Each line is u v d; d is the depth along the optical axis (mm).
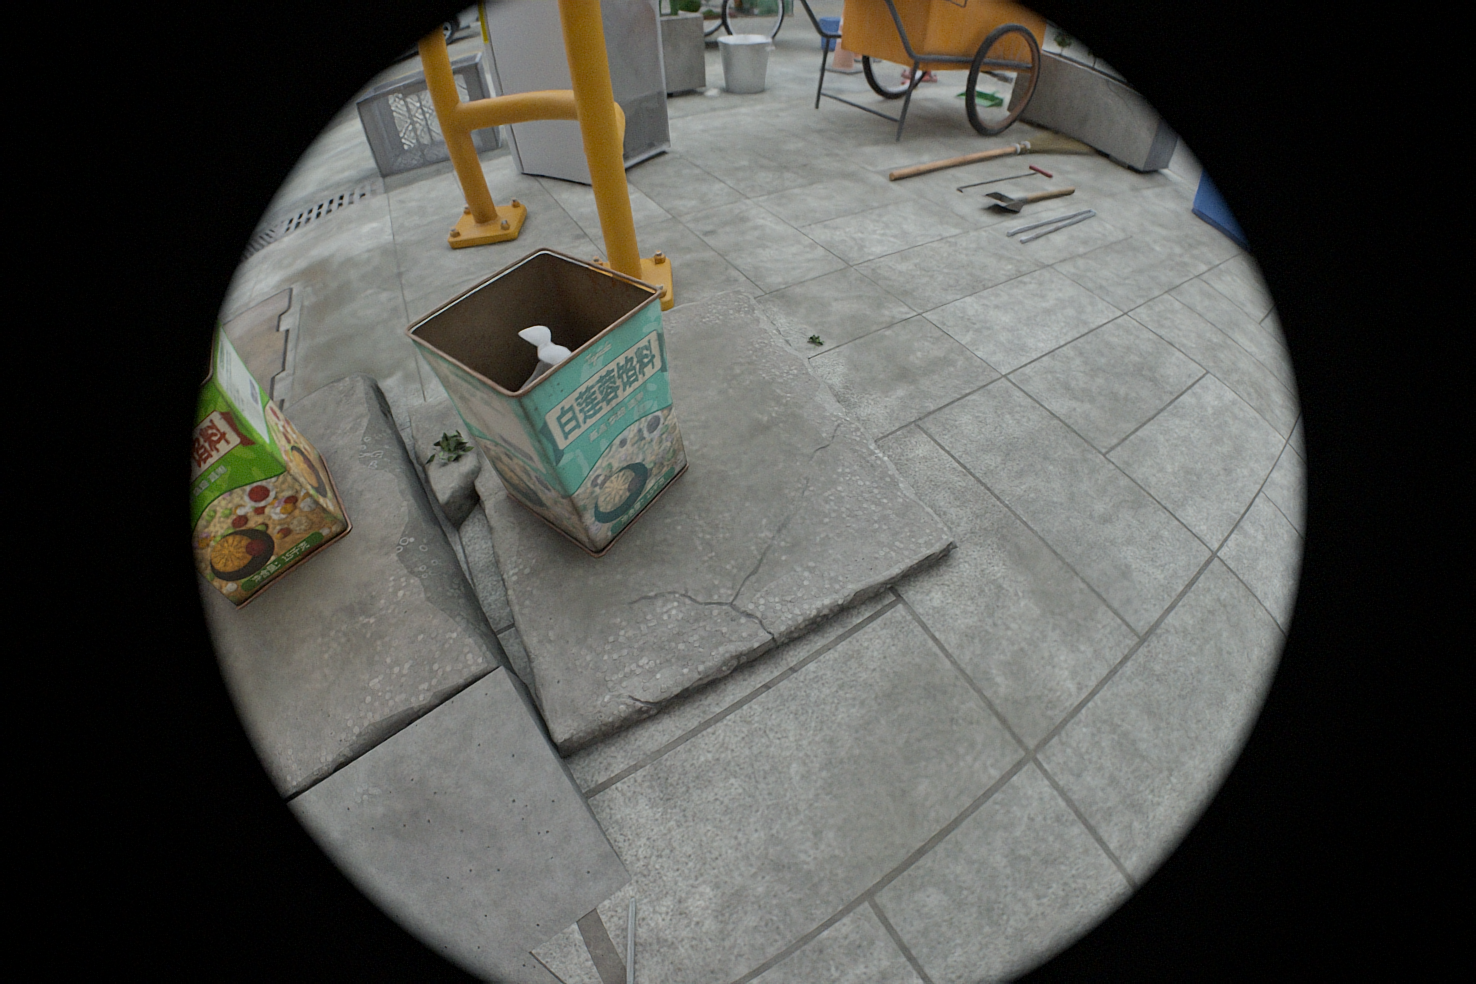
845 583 730
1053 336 1186
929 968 474
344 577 676
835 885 536
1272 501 877
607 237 1129
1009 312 1244
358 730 548
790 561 750
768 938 502
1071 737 631
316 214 1801
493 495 826
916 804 589
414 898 477
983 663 699
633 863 549
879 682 685
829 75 2968
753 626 689
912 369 1095
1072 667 690
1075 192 1821
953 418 1002
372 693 577
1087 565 794
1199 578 774
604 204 1059
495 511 806
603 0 1331
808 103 2476
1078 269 1409
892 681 685
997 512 860
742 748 633
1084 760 611
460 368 506
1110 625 728
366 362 1123
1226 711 630
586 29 775
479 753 564
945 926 503
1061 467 925
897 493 830
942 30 1752
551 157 1709
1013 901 513
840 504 815
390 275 1386
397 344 1165
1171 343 1194
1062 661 697
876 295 1277
